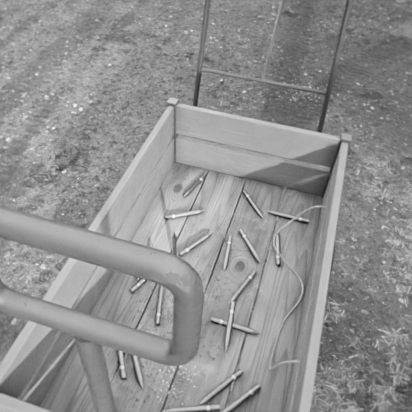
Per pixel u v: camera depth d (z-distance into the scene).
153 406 0.937
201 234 1.261
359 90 2.401
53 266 1.559
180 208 1.328
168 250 1.219
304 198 1.372
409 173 1.951
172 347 0.351
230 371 0.993
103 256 0.291
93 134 2.072
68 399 0.941
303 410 0.728
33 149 1.986
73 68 2.467
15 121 2.122
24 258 1.579
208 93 2.337
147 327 1.060
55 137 2.048
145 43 2.689
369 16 3.047
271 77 2.465
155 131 1.223
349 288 1.534
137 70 2.473
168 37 2.750
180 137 1.394
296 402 0.779
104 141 2.039
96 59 2.542
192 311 0.302
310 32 2.855
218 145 1.373
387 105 2.310
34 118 2.143
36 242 0.302
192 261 1.196
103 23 2.854
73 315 0.379
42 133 2.066
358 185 1.889
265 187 1.400
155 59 2.562
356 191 1.864
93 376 0.430
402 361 1.359
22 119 2.134
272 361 1.012
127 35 2.752
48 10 2.960
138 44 2.678
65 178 1.865
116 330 0.371
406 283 1.555
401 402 1.274
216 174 1.435
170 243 1.236
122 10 2.995
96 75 2.425
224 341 1.031
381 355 1.370
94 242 0.294
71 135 2.062
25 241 0.304
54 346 0.921
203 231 1.269
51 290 0.868
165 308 1.096
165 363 0.361
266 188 1.397
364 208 1.798
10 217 0.306
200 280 0.298
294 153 1.296
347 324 1.439
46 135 2.057
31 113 2.170
